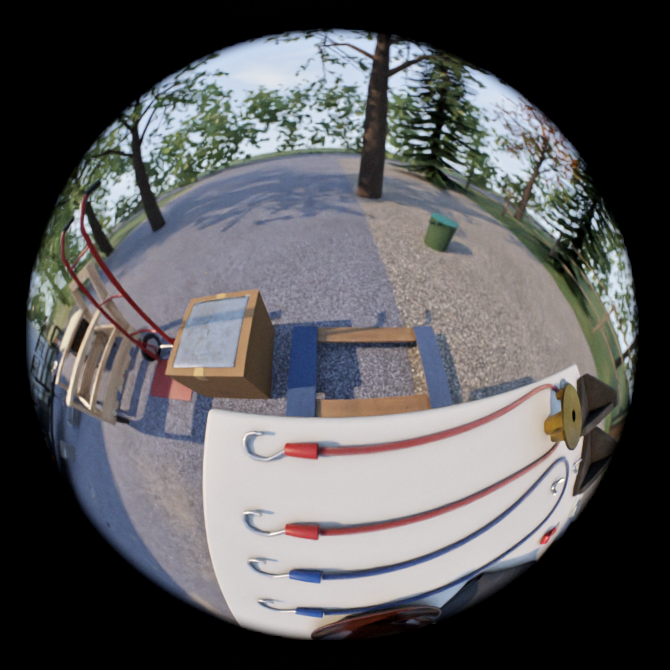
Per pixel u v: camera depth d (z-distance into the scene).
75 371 0.274
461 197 3.980
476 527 0.078
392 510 0.110
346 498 0.119
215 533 0.083
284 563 0.074
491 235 2.312
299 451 0.131
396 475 0.129
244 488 0.118
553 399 0.143
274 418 0.159
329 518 0.108
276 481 0.126
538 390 0.150
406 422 0.156
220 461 0.130
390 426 0.155
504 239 2.377
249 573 0.058
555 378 0.162
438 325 1.136
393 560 0.075
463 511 0.096
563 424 0.077
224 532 0.086
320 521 0.106
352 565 0.075
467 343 1.061
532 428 0.130
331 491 0.123
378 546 0.088
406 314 1.178
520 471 0.100
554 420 0.107
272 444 0.144
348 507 0.114
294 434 0.151
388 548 0.085
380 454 0.141
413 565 0.063
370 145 1.764
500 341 1.071
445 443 0.141
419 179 4.669
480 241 2.025
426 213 2.344
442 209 2.641
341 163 5.674
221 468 0.126
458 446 0.138
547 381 0.162
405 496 0.117
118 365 0.659
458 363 0.984
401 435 0.150
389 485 0.124
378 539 0.093
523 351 1.018
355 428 0.155
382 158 1.940
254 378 0.692
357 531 0.094
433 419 0.156
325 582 0.060
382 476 0.129
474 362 0.984
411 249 1.635
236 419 0.154
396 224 1.955
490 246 1.995
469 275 1.481
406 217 2.130
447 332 1.106
